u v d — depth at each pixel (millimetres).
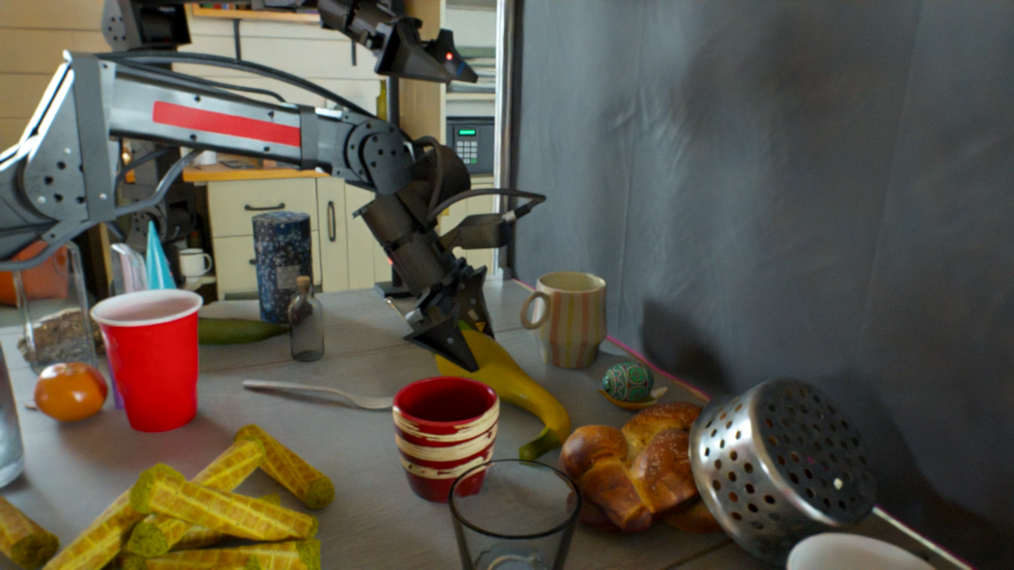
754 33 644
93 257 2445
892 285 543
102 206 498
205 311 974
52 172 475
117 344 616
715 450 504
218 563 454
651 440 545
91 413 668
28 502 545
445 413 610
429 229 688
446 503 558
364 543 513
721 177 708
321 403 722
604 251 905
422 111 2561
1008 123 450
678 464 514
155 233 883
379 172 644
